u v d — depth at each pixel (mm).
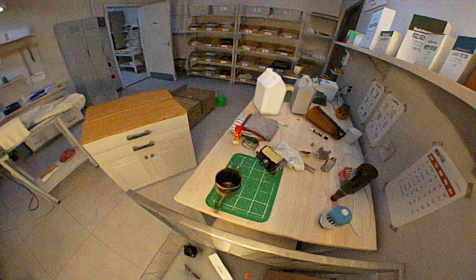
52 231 803
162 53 3181
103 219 1051
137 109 1152
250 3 2600
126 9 3257
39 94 1329
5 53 834
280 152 717
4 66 898
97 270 692
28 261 494
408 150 454
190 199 516
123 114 1084
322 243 414
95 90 2219
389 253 320
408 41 350
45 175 995
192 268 787
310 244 889
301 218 483
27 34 930
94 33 1725
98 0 1653
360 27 1189
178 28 3405
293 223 468
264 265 840
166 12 2449
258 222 468
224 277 607
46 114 845
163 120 1091
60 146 1626
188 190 544
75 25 1385
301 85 925
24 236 642
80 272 630
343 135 851
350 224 426
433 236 217
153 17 2591
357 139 876
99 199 1193
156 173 1389
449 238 172
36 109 713
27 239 636
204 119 2398
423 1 339
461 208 181
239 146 753
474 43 116
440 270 140
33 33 994
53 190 1121
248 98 3090
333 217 387
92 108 1133
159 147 1221
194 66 3901
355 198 547
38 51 1272
